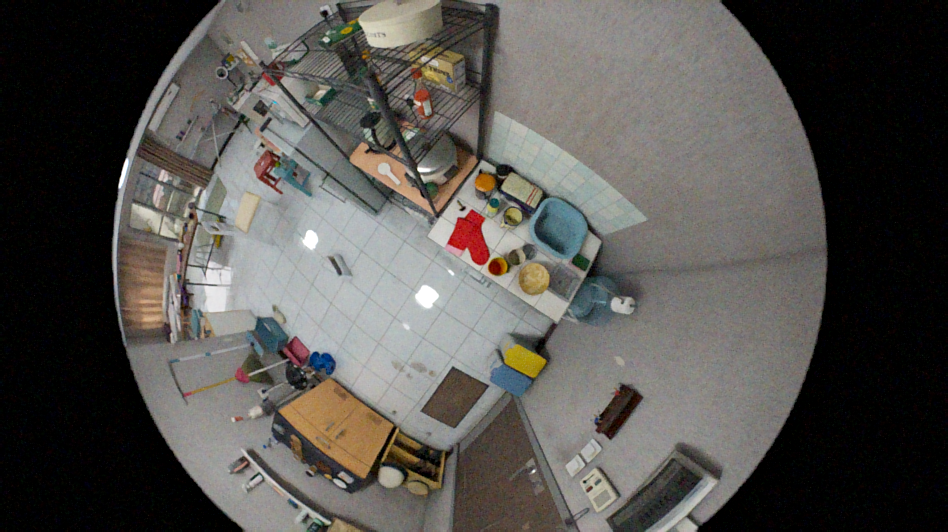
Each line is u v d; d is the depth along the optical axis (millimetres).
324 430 1051
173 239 1454
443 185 1088
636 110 374
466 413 1713
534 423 1066
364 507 715
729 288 409
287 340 1747
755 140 121
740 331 286
